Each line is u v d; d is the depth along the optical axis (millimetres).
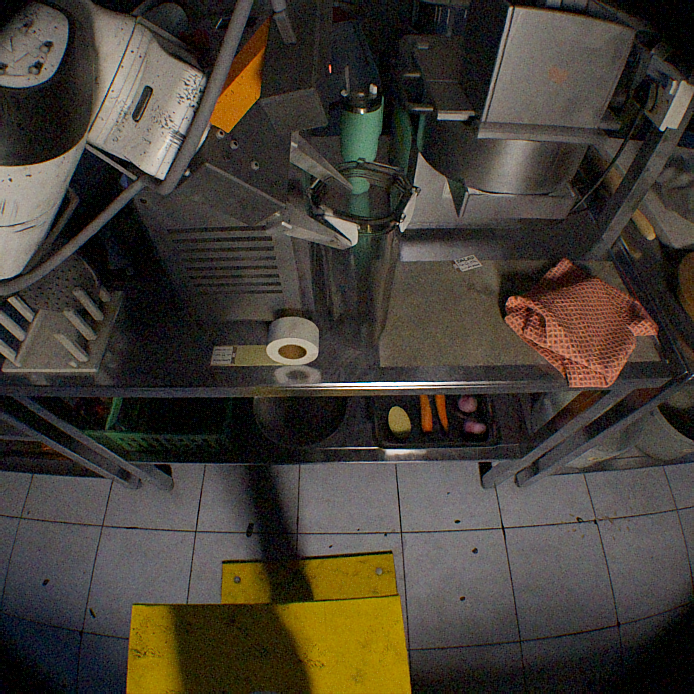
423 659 1025
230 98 244
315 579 1143
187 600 1124
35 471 1186
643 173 613
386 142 922
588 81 369
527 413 1262
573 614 1061
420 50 535
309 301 574
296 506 1275
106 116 220
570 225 752
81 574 1156
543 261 697
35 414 827
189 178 277
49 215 201
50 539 1213
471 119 435
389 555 1175
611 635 1013
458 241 730
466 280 675
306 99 187
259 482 1320
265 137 304
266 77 191
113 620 1085
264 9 538
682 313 628
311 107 192
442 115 432
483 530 1215
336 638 435
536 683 965
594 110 395
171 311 655
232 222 438
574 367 558
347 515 1256
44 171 161
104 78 205
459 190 494
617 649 986
